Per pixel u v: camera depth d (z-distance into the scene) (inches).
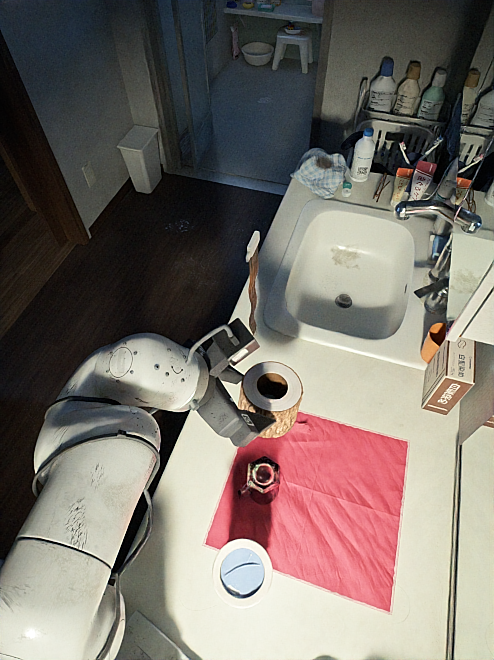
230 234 95.29
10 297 85.26
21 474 64.99
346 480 34.23
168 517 32.78
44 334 79.98
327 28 72.71
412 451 35.59
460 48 69.43
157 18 82.14
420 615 29.04
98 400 17.23
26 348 78.21
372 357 40.90
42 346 78.43
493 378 32.10
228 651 28.00
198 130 104.48
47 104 73.64
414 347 41.10
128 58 88.12
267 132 118.43
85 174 87.53
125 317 82.12
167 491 33.89
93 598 12.34
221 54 137.83
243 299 45.18
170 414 70.45
